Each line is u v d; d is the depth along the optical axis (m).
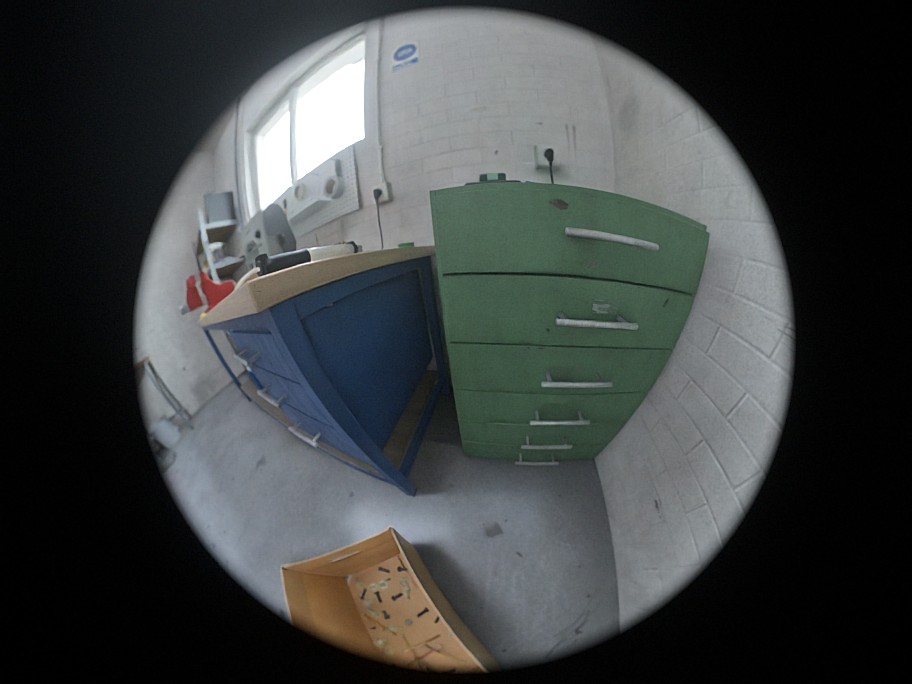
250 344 0.247
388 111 0.398
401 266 0.494
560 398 0.397
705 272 0.177
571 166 0.445
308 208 0.599
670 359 0.303
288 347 0.186
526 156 0.466
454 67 0.257
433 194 0.247
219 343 1.017
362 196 0.639
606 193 0.187
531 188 0.217
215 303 0.245
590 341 0.308
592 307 0.274
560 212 0.212
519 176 0.517
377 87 0.306
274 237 0.483
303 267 0.182
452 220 0.251
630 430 0.426
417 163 0.541
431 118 0.420
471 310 0.327
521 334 0.332
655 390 0.348
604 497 0.441
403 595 0.220
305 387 0.230
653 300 0.233
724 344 0.142
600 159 0.391
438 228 0.261
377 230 0.725
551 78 0.232
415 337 0.709
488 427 0.509
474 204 0.232
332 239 0.775
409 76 0.287
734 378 0.113
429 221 0.675
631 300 0.247
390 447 0.596
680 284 0.198
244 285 0.110
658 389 0.337
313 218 0.695
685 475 0.168
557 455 0.551
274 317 0.163
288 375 0.245
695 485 0.131
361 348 0.404
